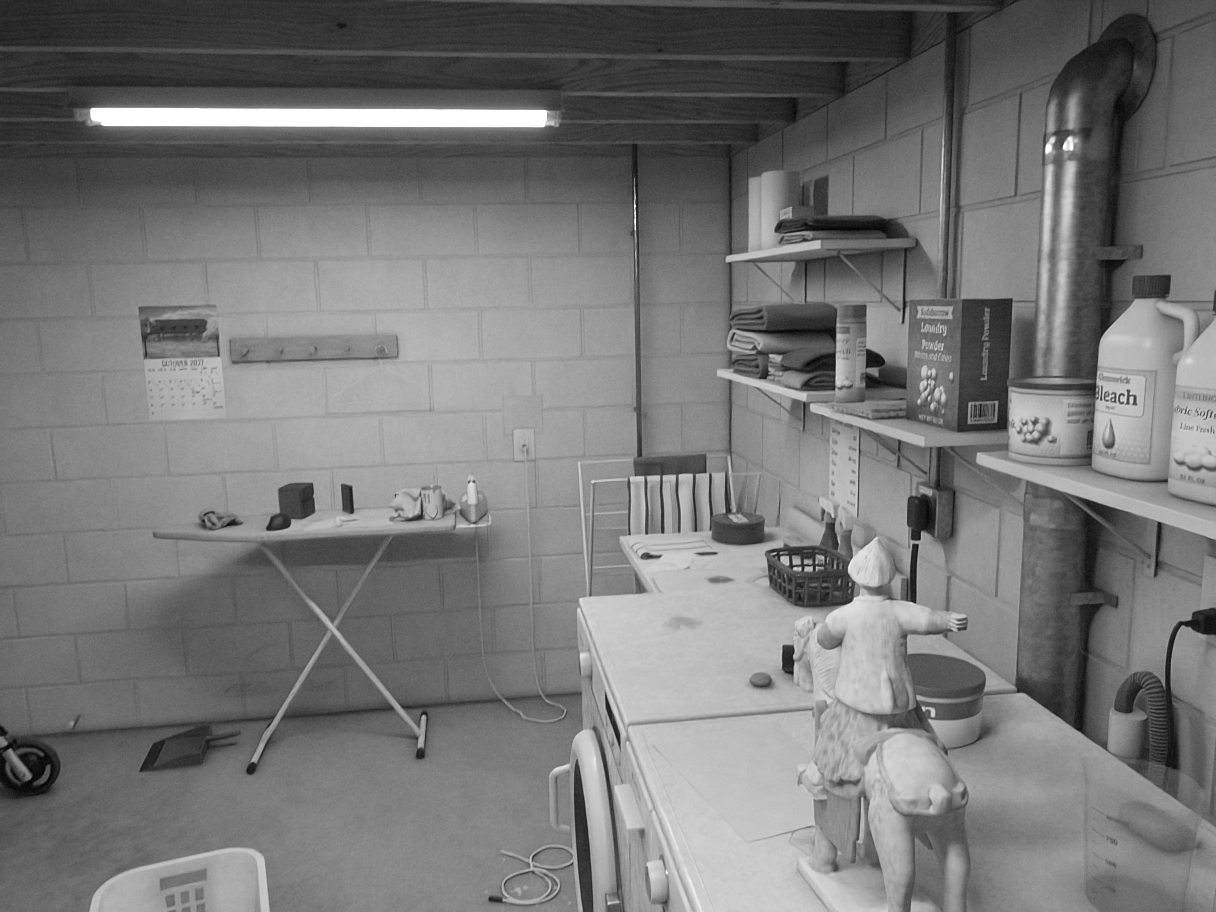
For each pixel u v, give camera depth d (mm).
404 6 2097
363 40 2097
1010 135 1877
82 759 3594
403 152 3641
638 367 3813
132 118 2404
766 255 2652
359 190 3638
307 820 3134
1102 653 1672
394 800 3247
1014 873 1153
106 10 2016
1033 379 1475
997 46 1908
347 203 3642
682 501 3287
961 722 1462
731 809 1309
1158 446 1257
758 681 1710
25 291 3529
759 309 2729
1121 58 1506
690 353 3927
